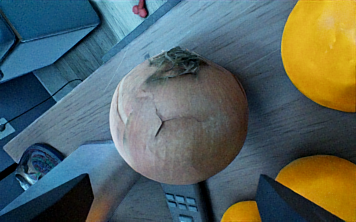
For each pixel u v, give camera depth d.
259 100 0.139
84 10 0.786
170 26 0.138
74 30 0.762
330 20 0.071
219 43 0.131
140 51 0.156
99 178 0.171
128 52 0.160
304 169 0.115
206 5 0.124
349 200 0.098
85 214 0.062
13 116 0.915
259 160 0.162
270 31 0.118
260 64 0.128
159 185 0.225
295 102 0.131
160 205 0.243
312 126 0.134
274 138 0.148
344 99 0.080
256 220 0.155
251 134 0.153
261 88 0.135
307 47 0.079
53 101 1.066
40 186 0.180
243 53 0.129
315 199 0.103
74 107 0.217
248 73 0.133
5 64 0.696
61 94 1.095
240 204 0.174
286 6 0.110
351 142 0.130
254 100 0.140
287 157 0.151
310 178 0.109
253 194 0.180
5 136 0.870
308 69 0.082
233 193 0.189
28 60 0.792
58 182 0.176
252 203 0.171
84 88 0.198
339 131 0.129
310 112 0.130
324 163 0.112
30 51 0.708
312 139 0.138
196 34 0.134
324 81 0.079
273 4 0.111
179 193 0.196
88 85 0.194
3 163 0.837
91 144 0.226
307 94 0.092
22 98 0.965
